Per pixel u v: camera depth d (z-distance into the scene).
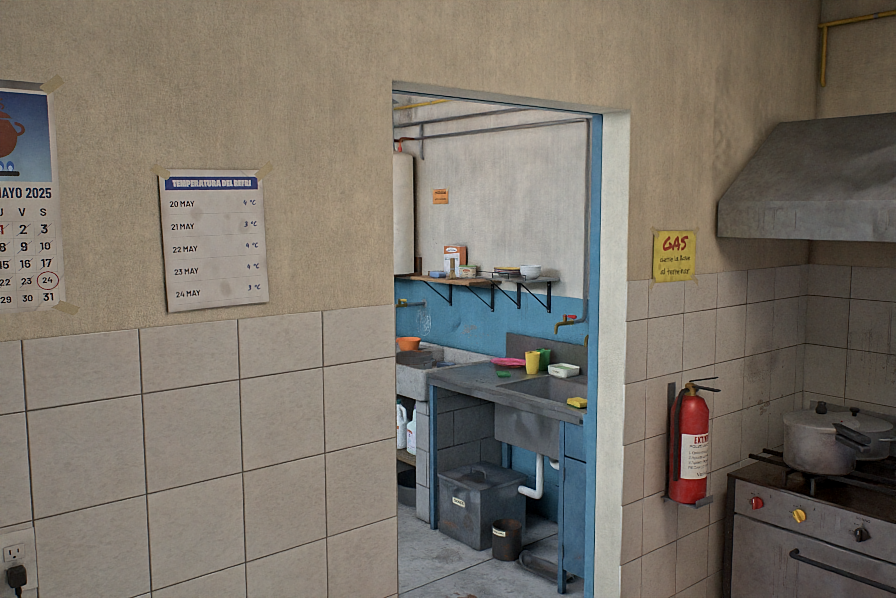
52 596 1.457
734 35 2.747
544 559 3.943
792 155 2.738
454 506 4.228
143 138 1.495
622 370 2.518
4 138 1.342
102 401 1.485
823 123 2.801
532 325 4.501
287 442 1.746
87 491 1.481
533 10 2.119
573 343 4.270
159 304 1.541
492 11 2.026
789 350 3.191
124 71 1.462
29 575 1.424
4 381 1.376
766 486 2.724
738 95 2.796
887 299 3.012
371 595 1.932
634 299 2.506
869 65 3.003
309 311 1.757
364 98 1.801
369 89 1.808
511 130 4.515
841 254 3.135
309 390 1.771
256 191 1.646
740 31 2.769
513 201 4.546
